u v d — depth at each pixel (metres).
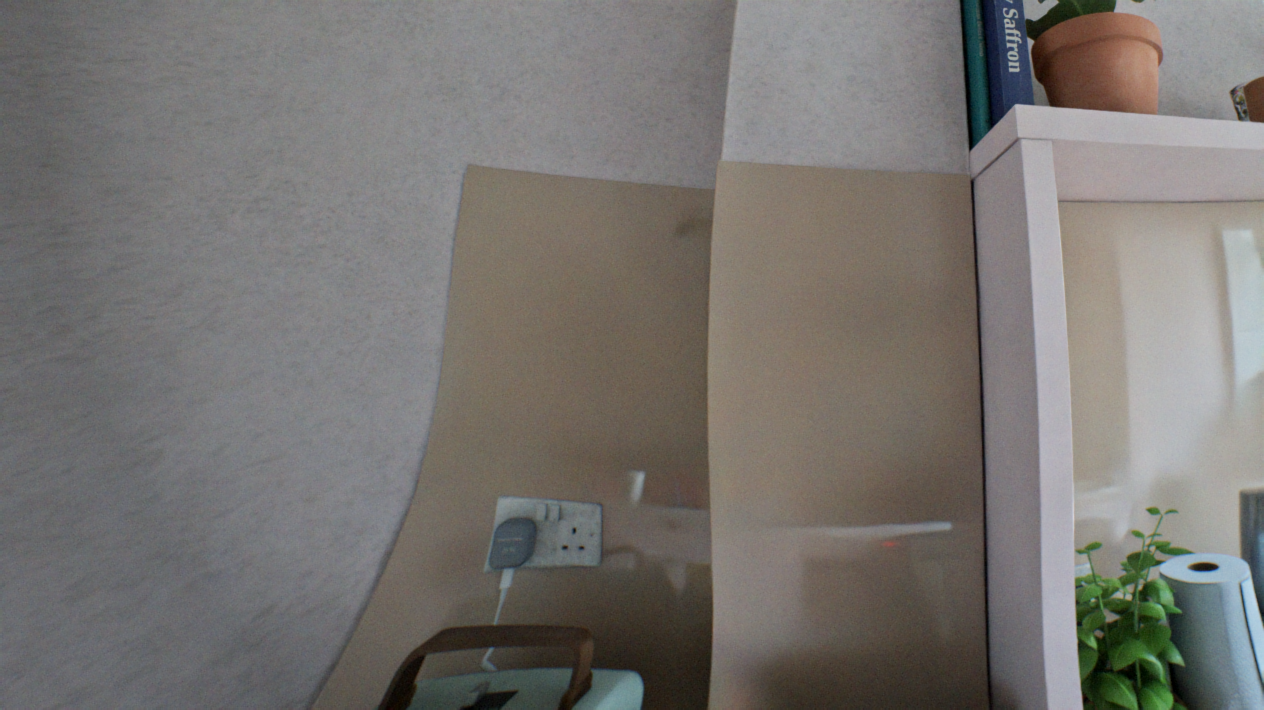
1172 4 1.247
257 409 0.660
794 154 0.846
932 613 0.638
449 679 0.572
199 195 0.731
